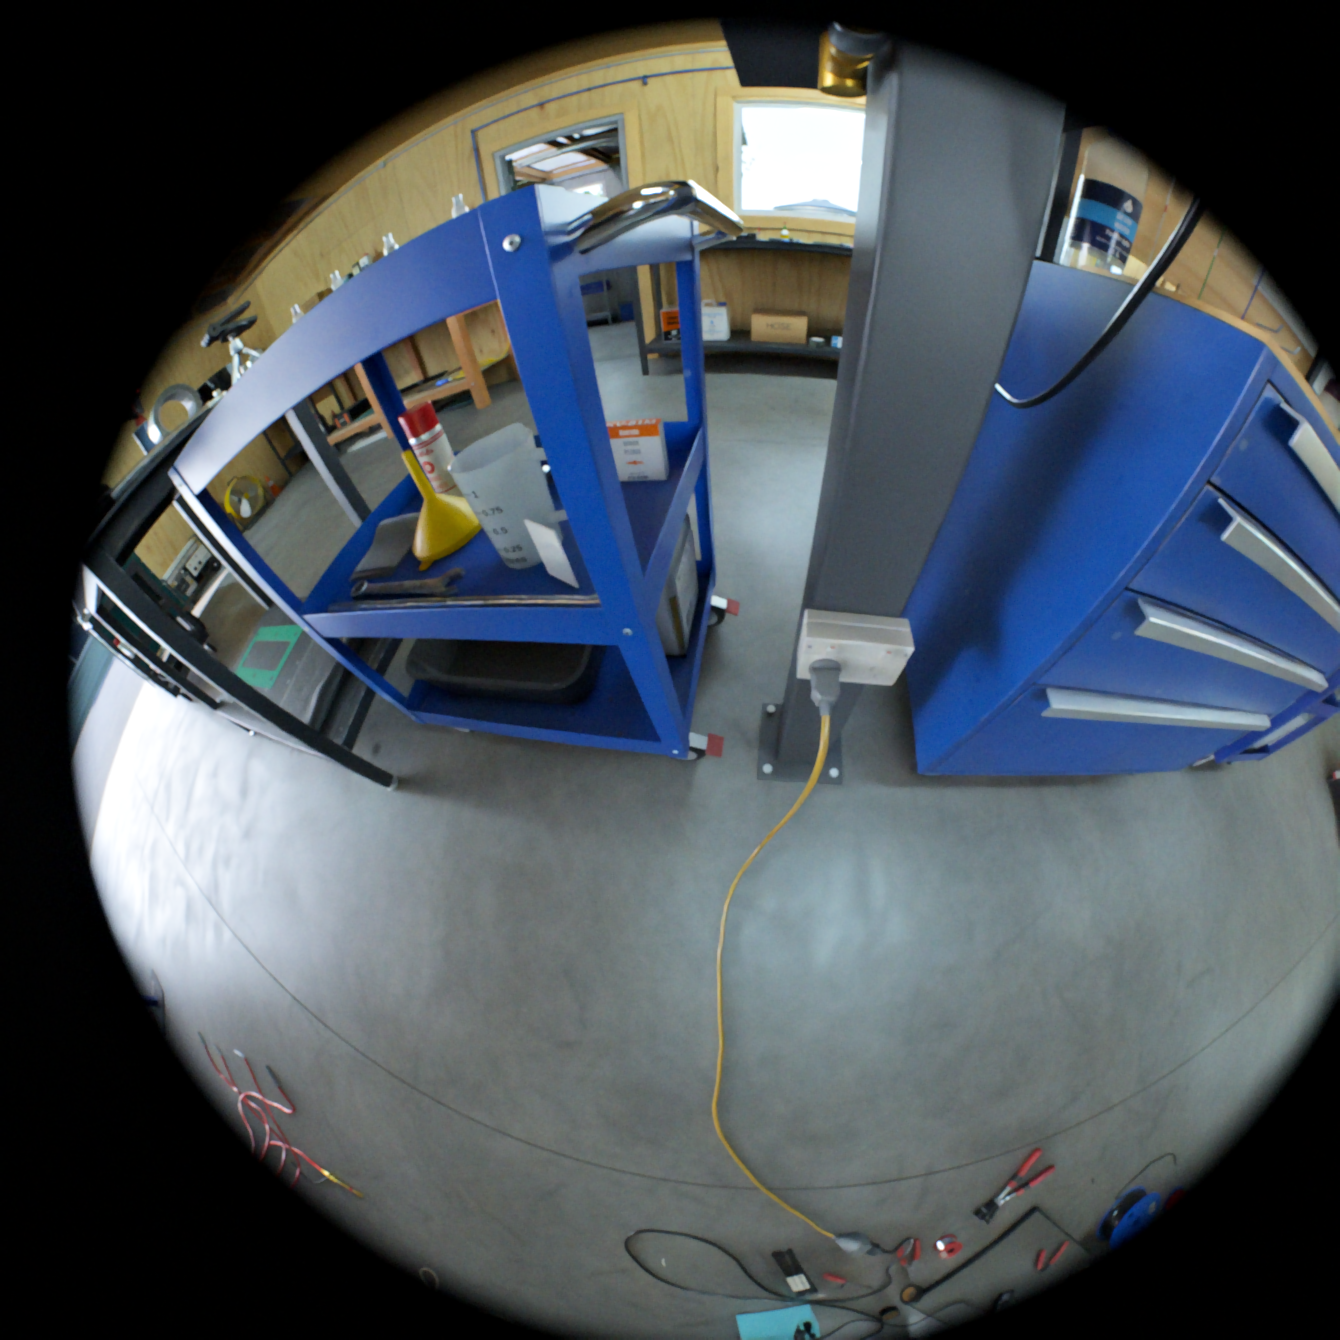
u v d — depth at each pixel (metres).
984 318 0.147
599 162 1.751
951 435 0.226
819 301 1.988
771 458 1.474
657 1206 0.339
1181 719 0.363
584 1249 0.239
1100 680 0.357
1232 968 0.411
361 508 0.582
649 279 1.870
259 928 0.495
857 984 0.604
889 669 0.421
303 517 1.704
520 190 0.071
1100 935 0.586
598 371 2.344
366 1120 0.308
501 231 0.089
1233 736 0.443
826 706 0.399
